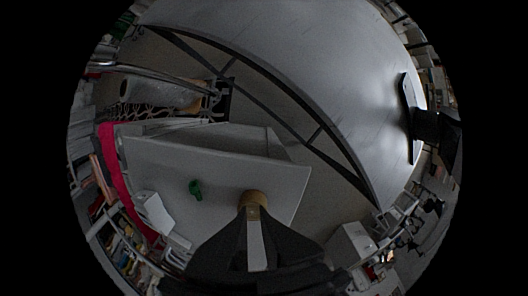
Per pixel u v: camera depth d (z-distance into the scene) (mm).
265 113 853
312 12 52
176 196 145
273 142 293
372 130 93
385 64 61
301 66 78
